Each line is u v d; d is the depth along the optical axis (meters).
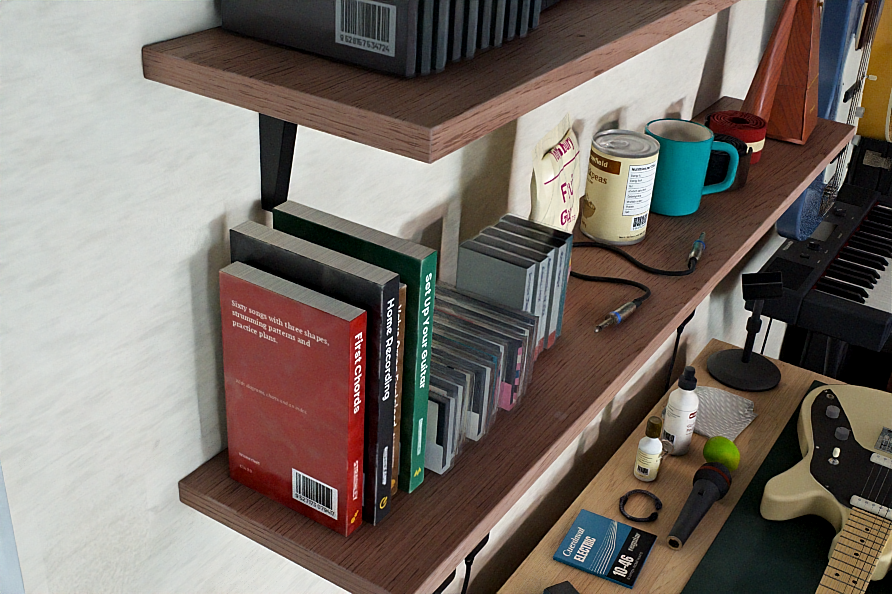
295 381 0.715
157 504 0.782
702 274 1.142
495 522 0.798
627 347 1.001
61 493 0.692
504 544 1.464
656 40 0.773
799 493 1.483
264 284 0.700
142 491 0.762
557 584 1.342
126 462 0.738
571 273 1.118
